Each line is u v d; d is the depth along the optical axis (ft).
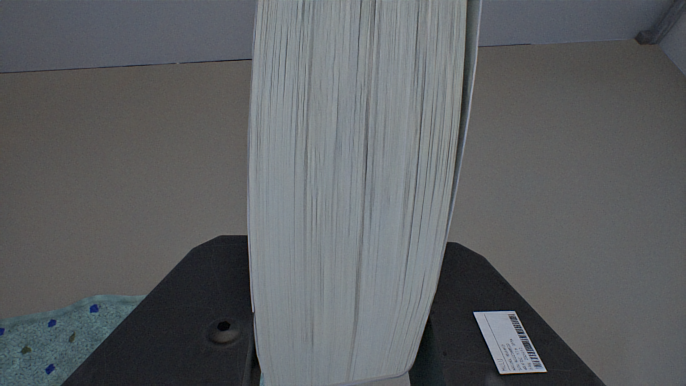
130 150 1.967
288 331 0.323
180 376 0.275
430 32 0.334
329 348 0.318
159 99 2.140
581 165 2.307
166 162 1.961
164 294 0.326
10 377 1.437
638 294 1.949
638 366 1.775
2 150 1.877
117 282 1.657
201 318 0.311
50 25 1.986
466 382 0.282
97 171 1.889
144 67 2.234
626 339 1.829
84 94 2.092
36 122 1.974
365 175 0.326
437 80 0.332
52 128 1.969
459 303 0.334
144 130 2.033
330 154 0.325
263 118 0.324
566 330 1.812
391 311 0.322
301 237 0.321
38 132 1.948
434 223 0.327
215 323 0.301
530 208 2.113
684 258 2.087
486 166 2.211
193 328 0.304
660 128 2.547
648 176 2.334
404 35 0.333
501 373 0.288
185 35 2.180
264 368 0.315
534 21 2.666
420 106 0.331
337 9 0.331
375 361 0.320
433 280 0.325
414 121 0.330
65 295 1.607
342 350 0.319
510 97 2.504
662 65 2.873
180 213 1.841
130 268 1.692
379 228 0.325
